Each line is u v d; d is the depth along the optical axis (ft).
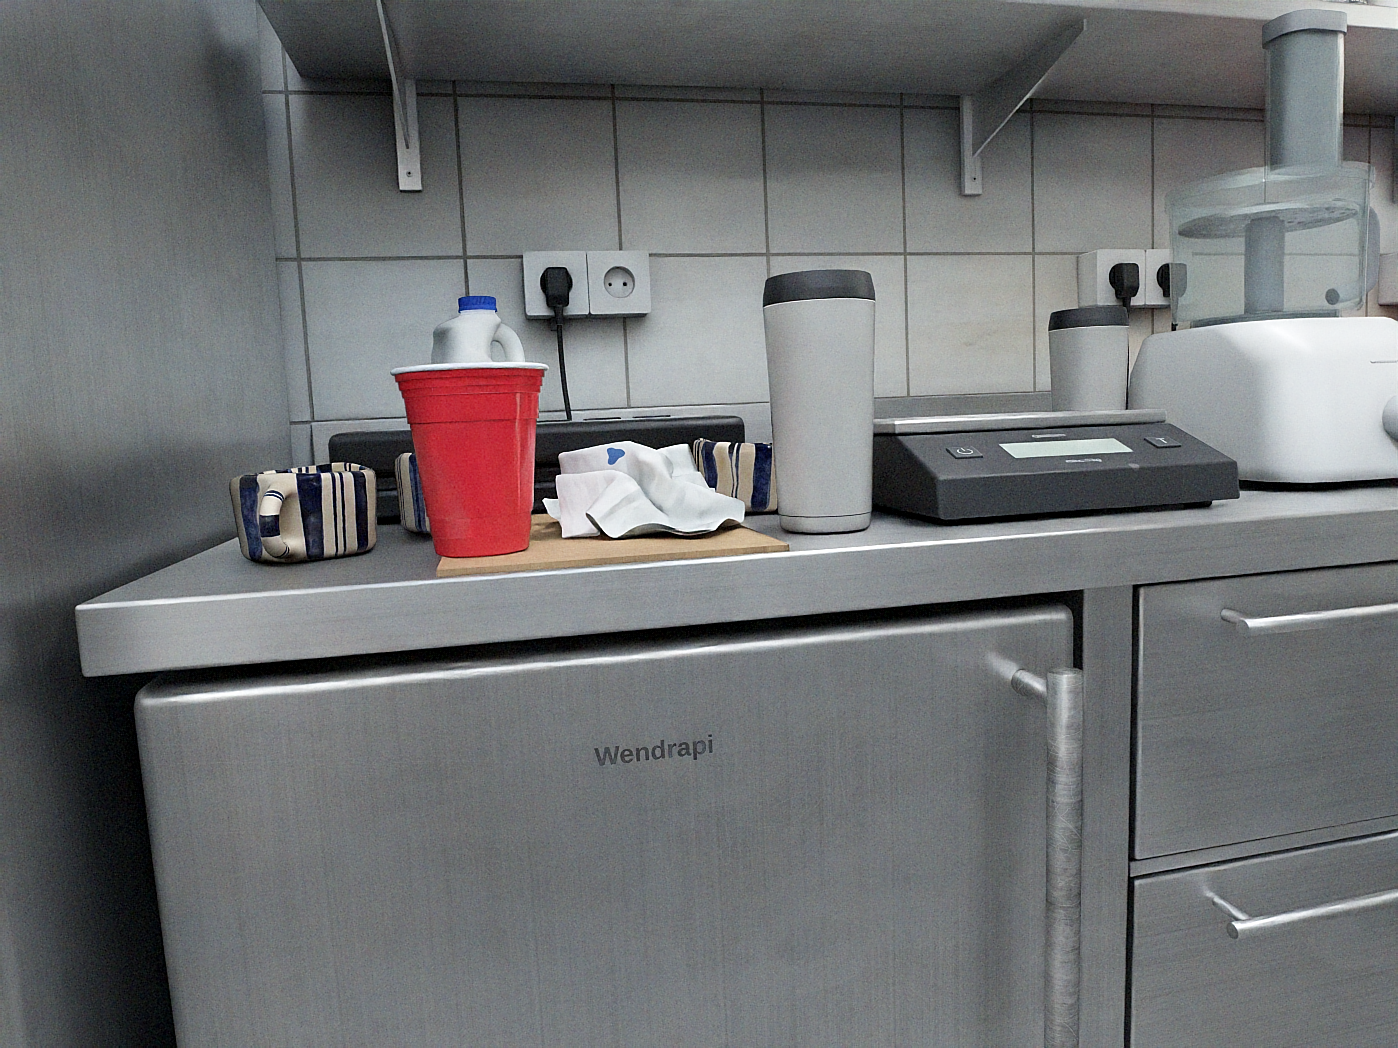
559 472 2.832
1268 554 2.094
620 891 1.929
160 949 2.027
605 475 2.114
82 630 1.601
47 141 1.742
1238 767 2.255
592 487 2.119
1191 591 2.175
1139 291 4.348
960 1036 2.136
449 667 1.821
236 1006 1.789
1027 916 2.141
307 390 3.783
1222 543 2.065
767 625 2.008
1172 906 2.256
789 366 2.059
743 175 4.064
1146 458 2.274
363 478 2.078
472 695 1.825
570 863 1.900
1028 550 1.965
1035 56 3.685
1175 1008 2.290
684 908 1.962
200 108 2.731
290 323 3.744
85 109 1.921
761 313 4.142
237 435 2.928
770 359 2.112
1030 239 4.373
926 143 4.222
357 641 1.700
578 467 2.180
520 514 1.910
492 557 1.871
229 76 3.072
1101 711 2.164
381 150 3.750
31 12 1.699
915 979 2.096
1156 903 2.245
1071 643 2.099
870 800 2.027
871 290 2.067
